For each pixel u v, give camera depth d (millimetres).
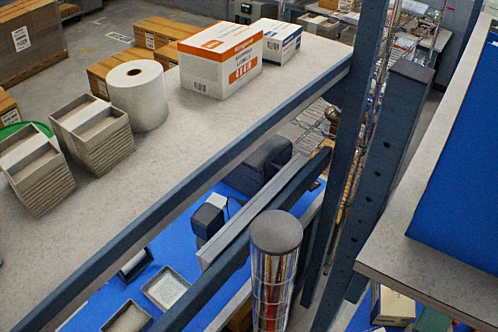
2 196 473
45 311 330
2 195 474
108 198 510
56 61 3826
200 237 1043
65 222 461
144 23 3357
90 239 447
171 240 1111
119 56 3266
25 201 422
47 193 458
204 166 546
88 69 3032
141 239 465
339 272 635
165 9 5499
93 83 3101
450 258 452
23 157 440
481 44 1185
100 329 807
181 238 1123
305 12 4419
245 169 1210
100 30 4715
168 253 1072
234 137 655
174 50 2858
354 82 954
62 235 442
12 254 397
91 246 439
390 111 399
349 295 630
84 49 4173
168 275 1000
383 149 433
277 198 940
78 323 828
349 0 3325
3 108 2048
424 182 567
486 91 312
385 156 437
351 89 972
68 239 439
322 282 2025
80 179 531
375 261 443
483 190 373
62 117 551
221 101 744
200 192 559
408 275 429
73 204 489
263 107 740
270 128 687
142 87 582
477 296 406
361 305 1030
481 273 434
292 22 4612
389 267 437
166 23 3366
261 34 785
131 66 627
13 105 2110
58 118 548
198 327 897
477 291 412
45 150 476
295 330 1775
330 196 1261
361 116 1028
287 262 165
